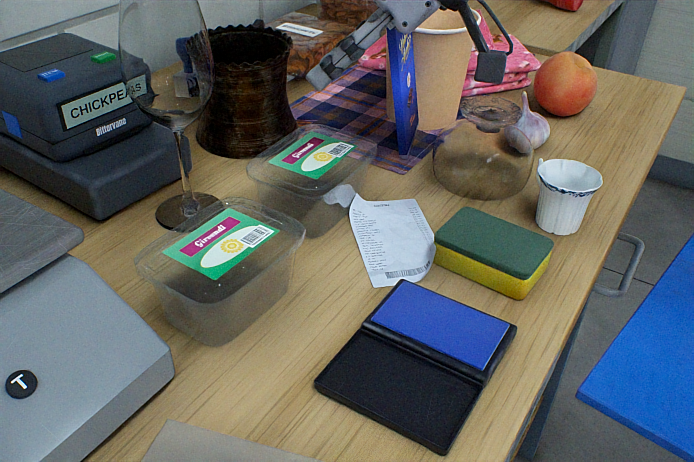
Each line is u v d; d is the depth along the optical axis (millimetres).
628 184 726
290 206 672
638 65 2318
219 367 493
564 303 563
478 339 505
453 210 675
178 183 702
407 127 742
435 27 834
